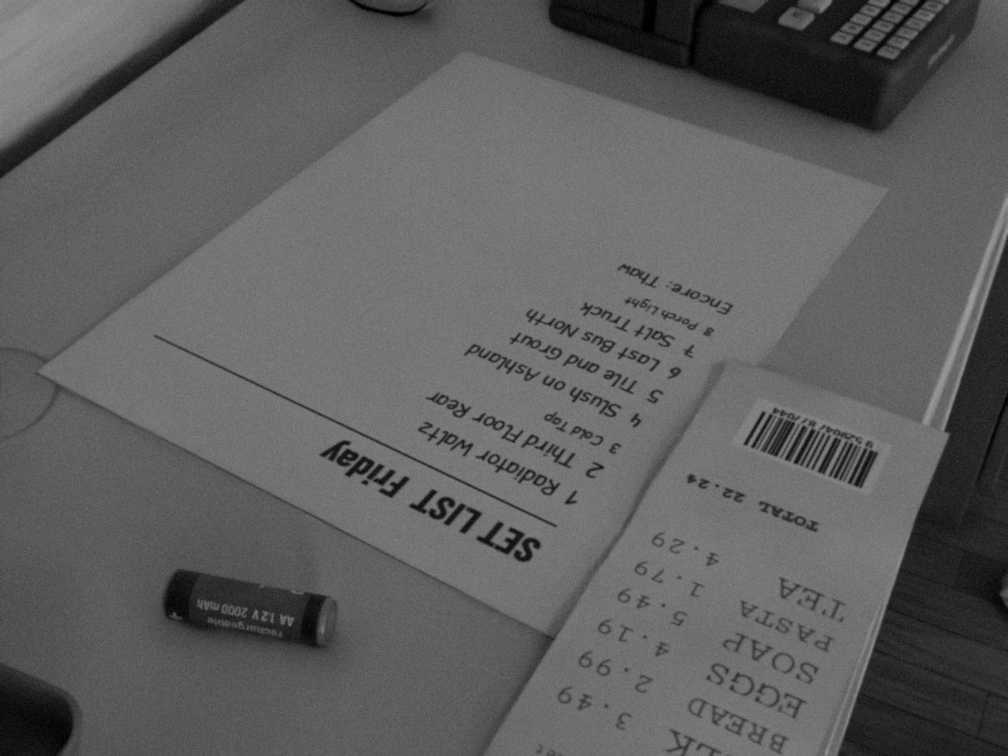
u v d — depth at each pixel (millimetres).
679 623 398
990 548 1435
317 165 579
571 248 537
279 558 419
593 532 427
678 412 468
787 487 439
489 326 501
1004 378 1308
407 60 649
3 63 581
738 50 615
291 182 570
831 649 393
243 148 590
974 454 1381
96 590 408
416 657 392
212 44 659
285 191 565
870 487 441
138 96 622
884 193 569
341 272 524
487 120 608
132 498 436
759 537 424
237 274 522
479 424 462
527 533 426
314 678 386
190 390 473
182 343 492
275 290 515
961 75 645
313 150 590
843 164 586
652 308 510
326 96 624
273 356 487
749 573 414
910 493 440
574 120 609
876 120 595
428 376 480
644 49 645
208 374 480
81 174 574
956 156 592
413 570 416
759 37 606
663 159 586
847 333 502
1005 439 1356
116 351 488
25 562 416
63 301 511
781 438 457
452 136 597
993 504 1482
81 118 639
